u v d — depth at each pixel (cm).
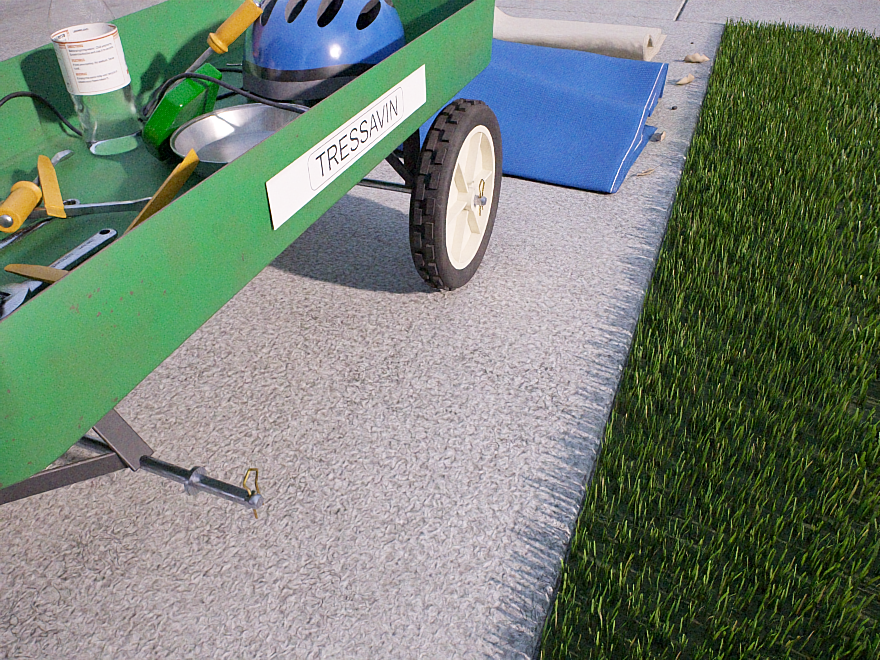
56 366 38.2
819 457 73.7
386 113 68.7
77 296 38.4
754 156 129.0
